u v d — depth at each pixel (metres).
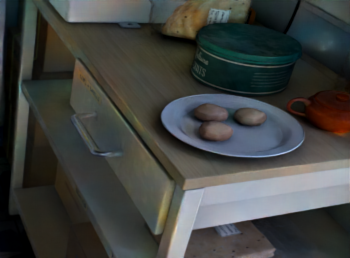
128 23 1.129
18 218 1.680
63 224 1.519
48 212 1.552
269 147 0.783
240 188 0.746
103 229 0.983
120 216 1.022
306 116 0.879
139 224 1.011
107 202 1.051
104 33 1.074
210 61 0.914
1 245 1.569
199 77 0.941
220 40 0.925
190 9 1.044
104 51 0.997
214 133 0.762
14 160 1.561
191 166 0.716
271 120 0.856
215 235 0.960
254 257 0.949
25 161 1.695
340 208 1.130
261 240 0.968
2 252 1.547
